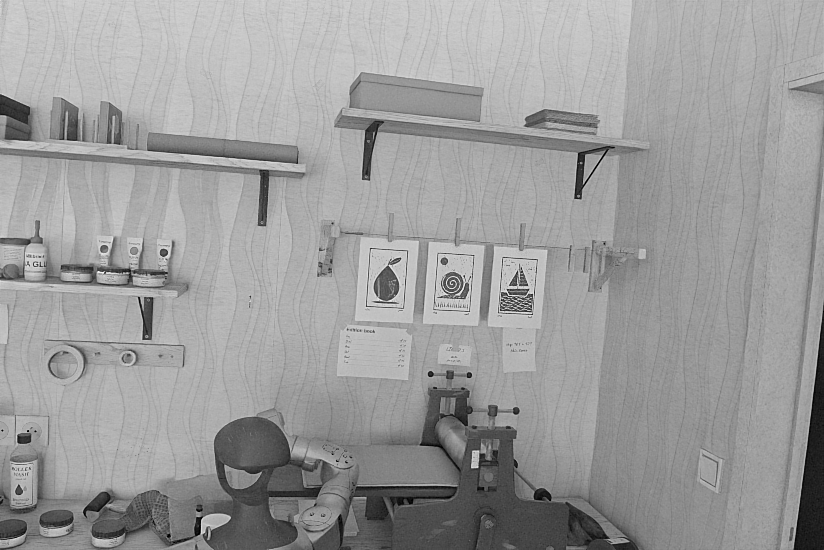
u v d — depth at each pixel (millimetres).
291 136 1874
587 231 2075
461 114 1757
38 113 1736
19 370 1773
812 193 1405
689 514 1633
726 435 1521
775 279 1401
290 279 1903
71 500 1812
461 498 1501
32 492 1715
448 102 1746
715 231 1604
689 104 1734
